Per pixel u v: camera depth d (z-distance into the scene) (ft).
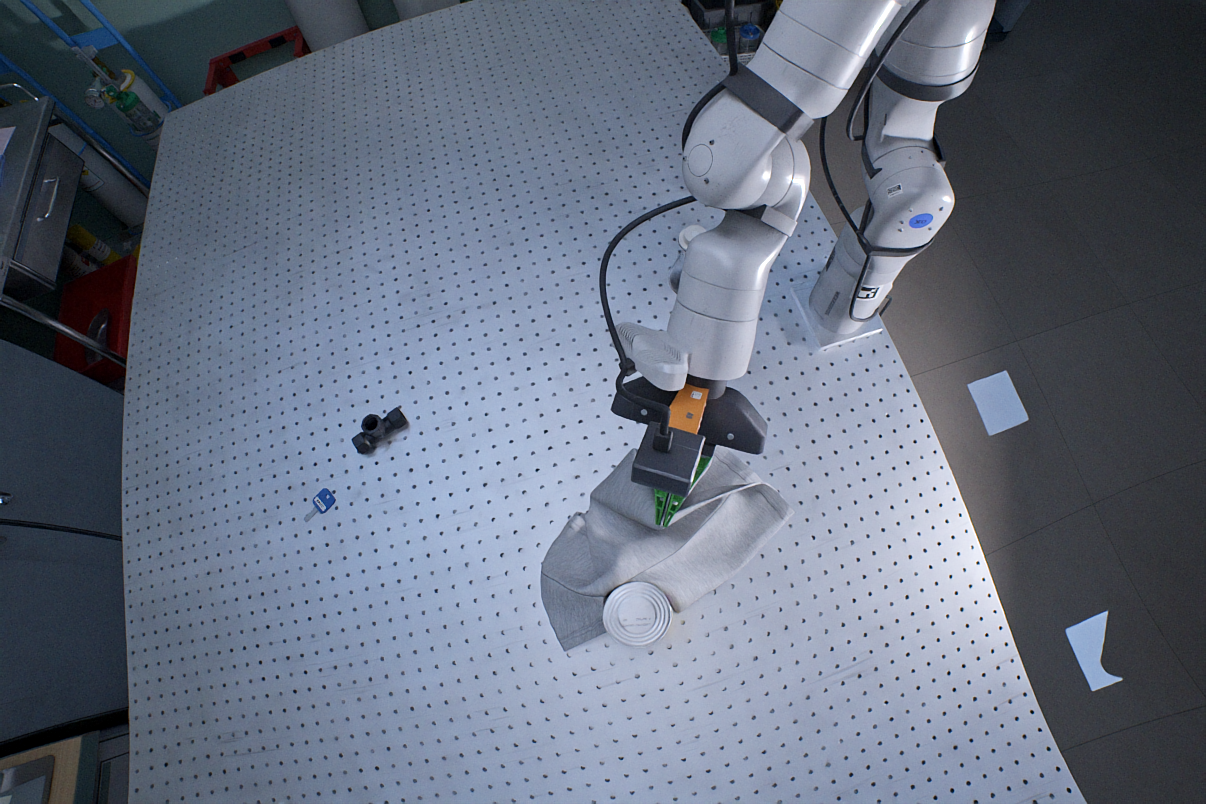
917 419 2.560
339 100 3.665
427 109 3.524
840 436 2.563
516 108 3.468
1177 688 4.147
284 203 3.337
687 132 1.361
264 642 2.386
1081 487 4.872
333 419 2.771
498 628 2.371
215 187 3.480
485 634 2.364
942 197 1.721
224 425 2.807
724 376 1.556
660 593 2.072
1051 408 5.202
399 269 3.061
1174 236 5.857
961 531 2.351
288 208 3.317
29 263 3.577
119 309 5.335
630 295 2.897
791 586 2.377
